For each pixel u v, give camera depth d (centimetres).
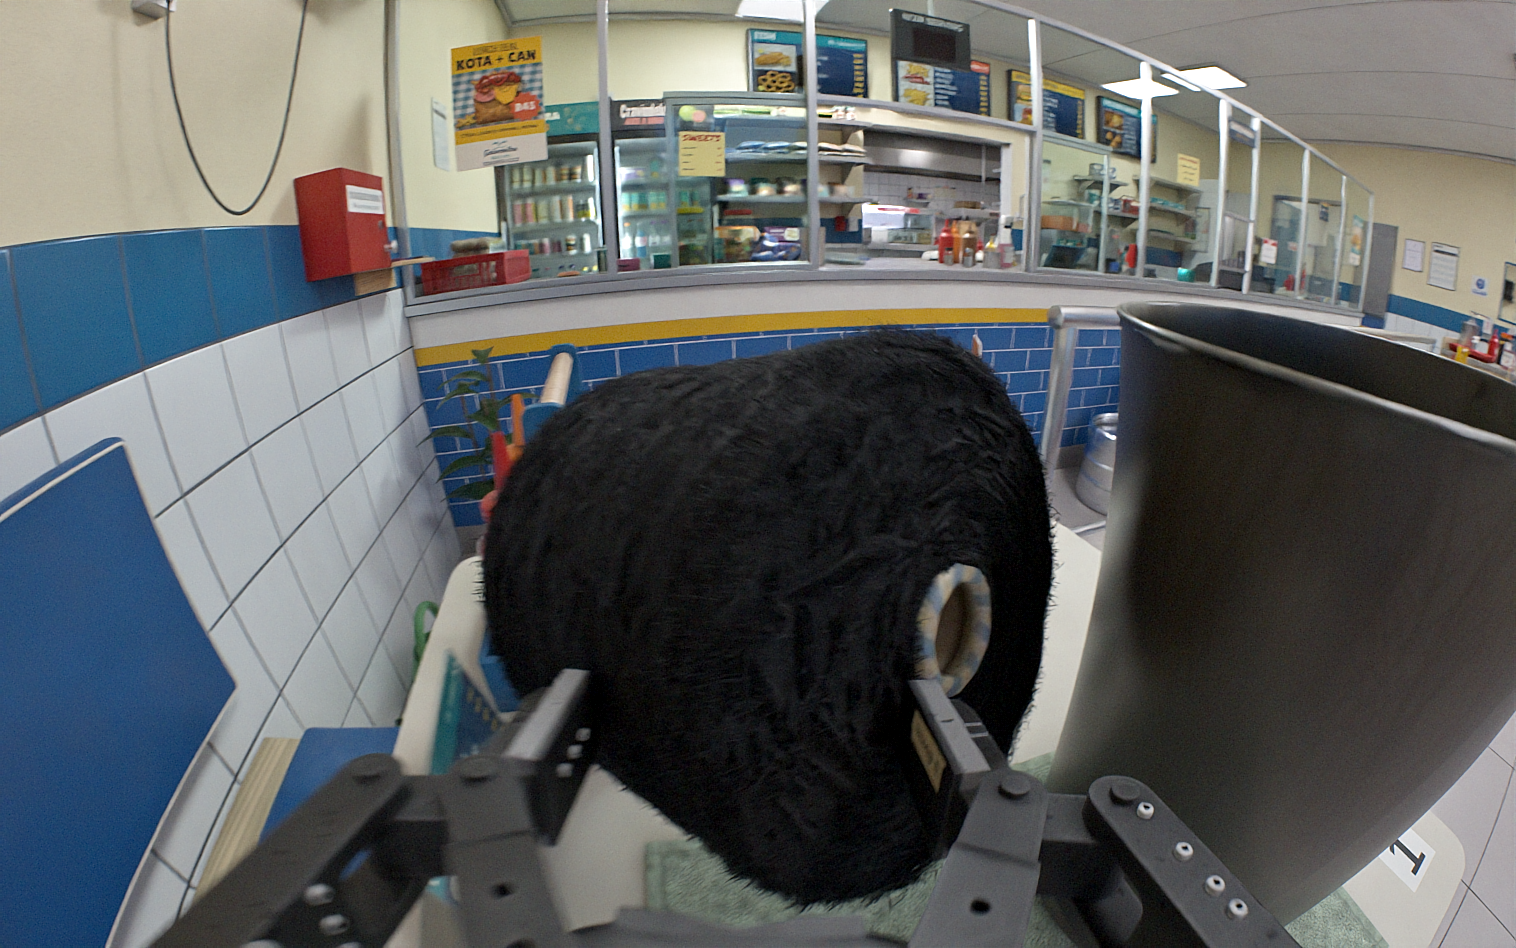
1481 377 11.5
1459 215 210.0
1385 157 272.8
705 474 10.5
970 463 14.2
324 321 102.9
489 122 140.8
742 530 9.4
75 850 18.0
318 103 90.4
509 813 6.5
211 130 56.4
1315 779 8.0
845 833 10.8
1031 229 197.9
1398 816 6.7
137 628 38.3
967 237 228.5
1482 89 97.7
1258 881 9.8
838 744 10.4
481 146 143.0
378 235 109.5
